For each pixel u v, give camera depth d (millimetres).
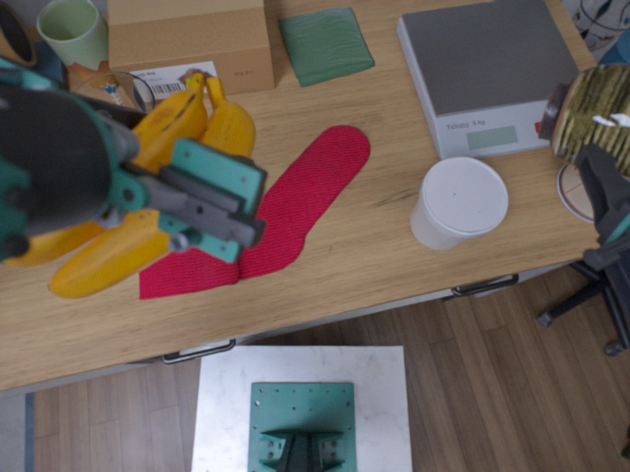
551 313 1247
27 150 121
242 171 166
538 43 595
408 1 673
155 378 1271
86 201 147
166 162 241
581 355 1301
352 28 639
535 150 581
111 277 245
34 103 131
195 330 495
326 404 804
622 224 267
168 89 574
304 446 659
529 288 1372
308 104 605
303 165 563
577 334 1323
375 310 1167
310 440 759
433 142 584
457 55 587
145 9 547
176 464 1193
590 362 1294
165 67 533
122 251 235
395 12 665
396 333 1321
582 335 1322
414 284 515
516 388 1267
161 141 233
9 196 106
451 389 1265
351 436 785
